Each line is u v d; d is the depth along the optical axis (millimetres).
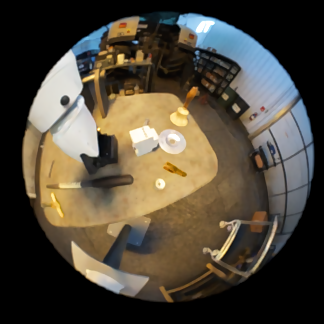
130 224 728
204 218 967
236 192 1278
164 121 326
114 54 422
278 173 1263
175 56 1371
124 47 672
